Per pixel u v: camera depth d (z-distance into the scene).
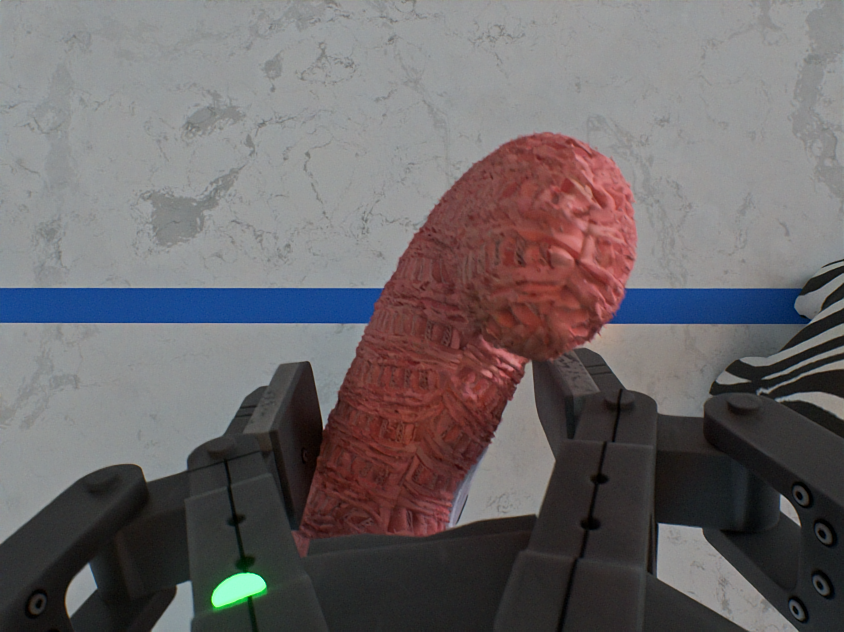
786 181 0.358
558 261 0.072
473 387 0.126
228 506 0.084
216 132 0.362
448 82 0.361
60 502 0.100
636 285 0.358
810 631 0.086
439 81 0.361
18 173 0.363
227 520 0.081
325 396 0.359
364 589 0.074
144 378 0.361
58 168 0.363
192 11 0.364
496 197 0.085
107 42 0.364
